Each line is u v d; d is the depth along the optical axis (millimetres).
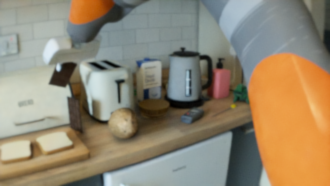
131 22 1420
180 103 1188
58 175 717
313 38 290
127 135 874
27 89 959
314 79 260
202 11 1626
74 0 721
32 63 1187
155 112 1070
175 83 1180
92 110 1057
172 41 1597
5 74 1020
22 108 922
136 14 1423
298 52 282
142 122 1051
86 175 768
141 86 1166
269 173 287
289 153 255
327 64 268
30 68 1108
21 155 724
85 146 824
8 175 660
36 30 1156
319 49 280
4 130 881
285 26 306
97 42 904
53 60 820
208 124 1032
